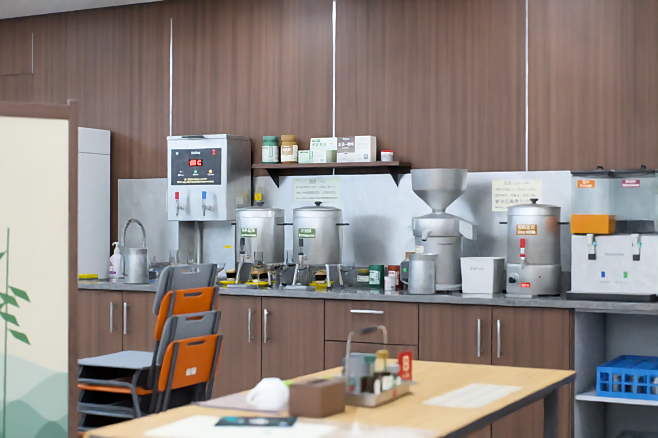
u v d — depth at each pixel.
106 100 6.766
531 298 4.929
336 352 5.327
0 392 3.769
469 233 5.320
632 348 5.256
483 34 5.634
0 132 3.770
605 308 4.699
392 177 5.788
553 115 5.463
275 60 6.207
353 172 5.977
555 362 4.825
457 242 5.354
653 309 4.605
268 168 6.068
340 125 6.015
